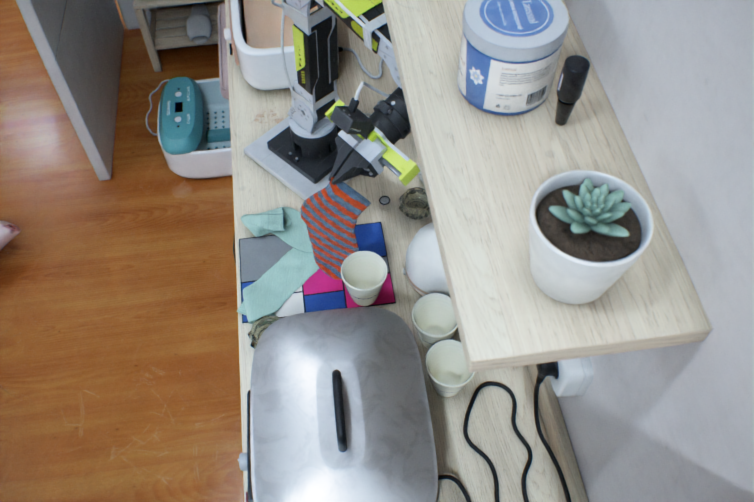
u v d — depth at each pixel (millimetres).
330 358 1050
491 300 664
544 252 603
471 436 1157
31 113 2762
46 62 2120
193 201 2513
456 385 1112
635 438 850
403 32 876
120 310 2270
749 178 564
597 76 829
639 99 736
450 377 1207
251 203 1428
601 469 977
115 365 2164
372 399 1015
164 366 2160
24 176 2584
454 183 743
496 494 1100
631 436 861
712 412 664
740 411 615
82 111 2325
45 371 2154
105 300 2291
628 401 858
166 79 2860
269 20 1627
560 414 1114
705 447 684
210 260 2373
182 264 2365
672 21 651
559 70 836
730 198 595
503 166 755
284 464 969
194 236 2428
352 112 1035
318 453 971
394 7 903
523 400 1191
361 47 1685
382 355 1056
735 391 621
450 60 847
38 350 2193
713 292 639
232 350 2188
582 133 780
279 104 1583
